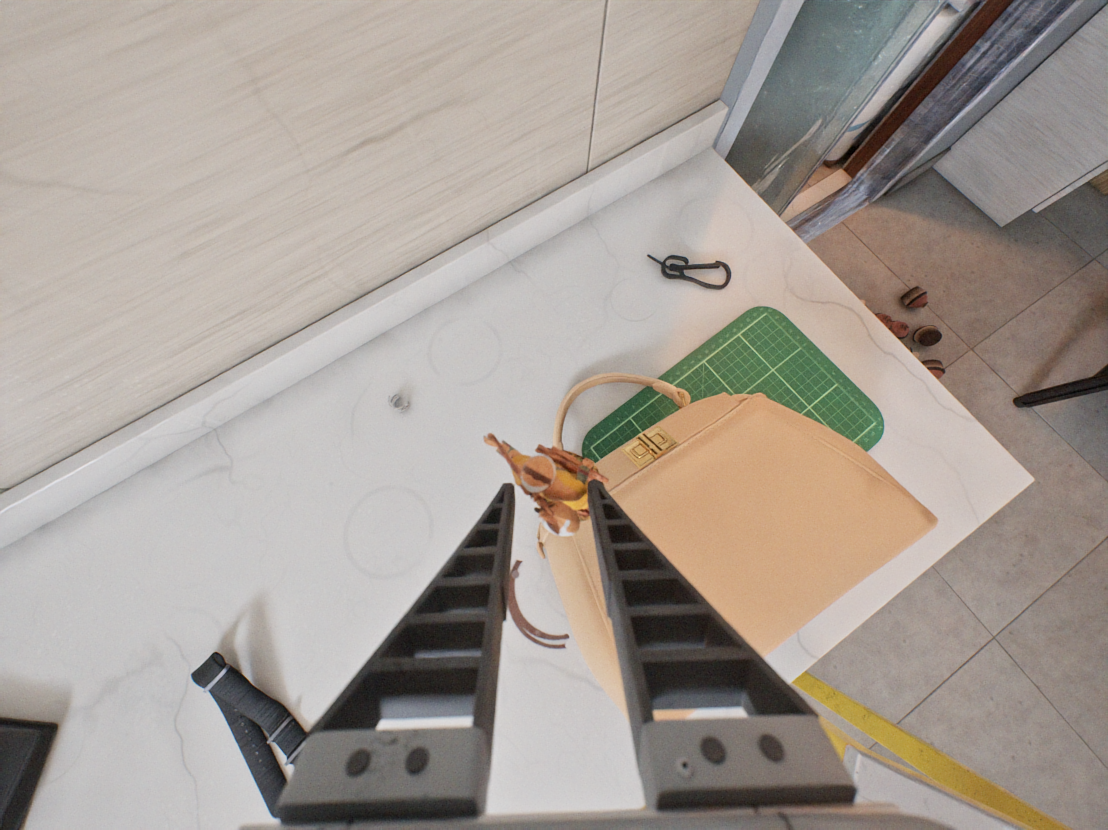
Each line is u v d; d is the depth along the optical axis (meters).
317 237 0.324
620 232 0.479
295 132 0.254
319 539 0.390
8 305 0.245
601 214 0.486
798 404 0.420
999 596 1.157
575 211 0.460
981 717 1.081
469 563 0.142
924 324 1.381
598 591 0.276
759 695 0.102
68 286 0.254
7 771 0.327
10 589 0.380
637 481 0.319
